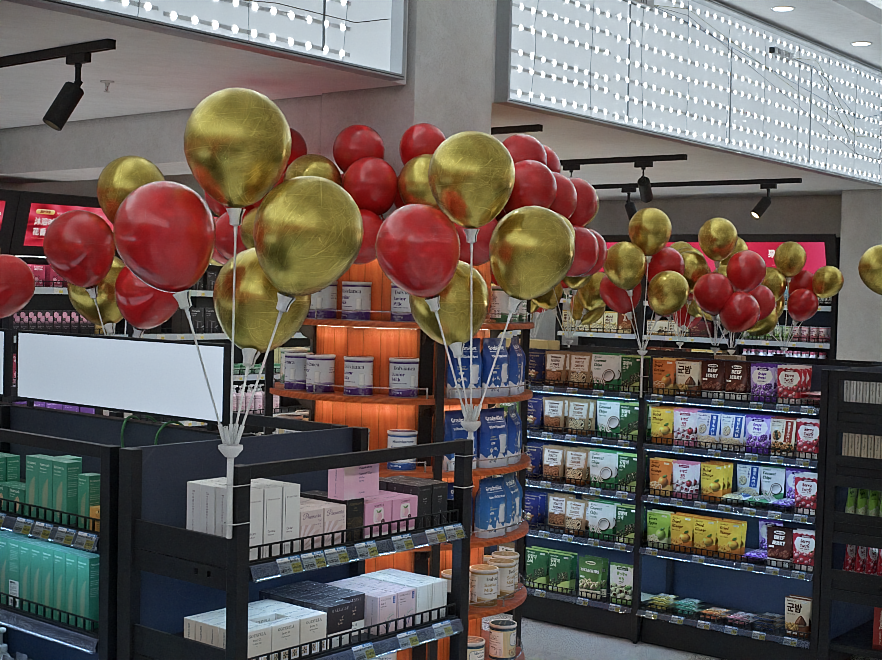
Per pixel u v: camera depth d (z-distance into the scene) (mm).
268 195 2634
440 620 3293
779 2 7804
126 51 5068
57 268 4070
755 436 6502
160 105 6592
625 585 6977
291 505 2895
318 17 5283
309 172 5288
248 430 10064
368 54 5523
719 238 7372
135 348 3554
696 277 7422
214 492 2846
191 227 2675
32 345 3856
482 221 3329
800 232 11172
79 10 4314
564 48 6664
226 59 5204
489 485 5804
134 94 6225
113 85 5953
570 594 7155
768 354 10951
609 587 7371
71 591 3145
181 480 3106
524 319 6081
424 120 5764
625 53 7125
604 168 9302
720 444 6681
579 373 7151
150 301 4030
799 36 8710
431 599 3293
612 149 8075
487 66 6103
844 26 8422
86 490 3101
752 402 6464
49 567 3200
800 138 8944
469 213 3300
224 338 9316
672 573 7166
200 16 4806
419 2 5706
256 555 2819
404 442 5567
